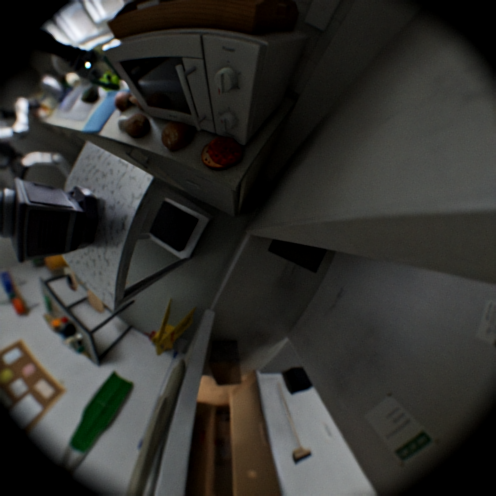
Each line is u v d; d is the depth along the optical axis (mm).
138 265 1033
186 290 1160
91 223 177
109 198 204
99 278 211
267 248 1273
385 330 480
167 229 854
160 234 845
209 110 180
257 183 1194
